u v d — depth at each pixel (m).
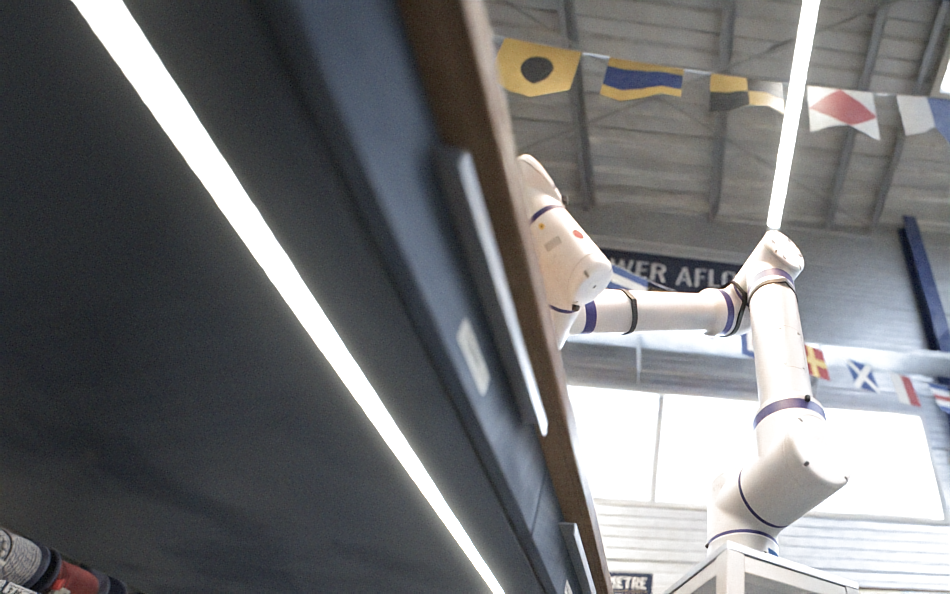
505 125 0.435
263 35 0.268
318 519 0.658
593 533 0.959
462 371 0.474
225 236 0.354
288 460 0.557
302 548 0.720
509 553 0.742
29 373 0.451
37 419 0.499
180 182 0.325
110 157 0.312
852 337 4.960
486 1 4.091
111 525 0.661
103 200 0.333
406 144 0.367
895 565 3.781
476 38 0.373
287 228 0.350
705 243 5.370
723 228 5.543
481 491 0.612
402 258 0.375
